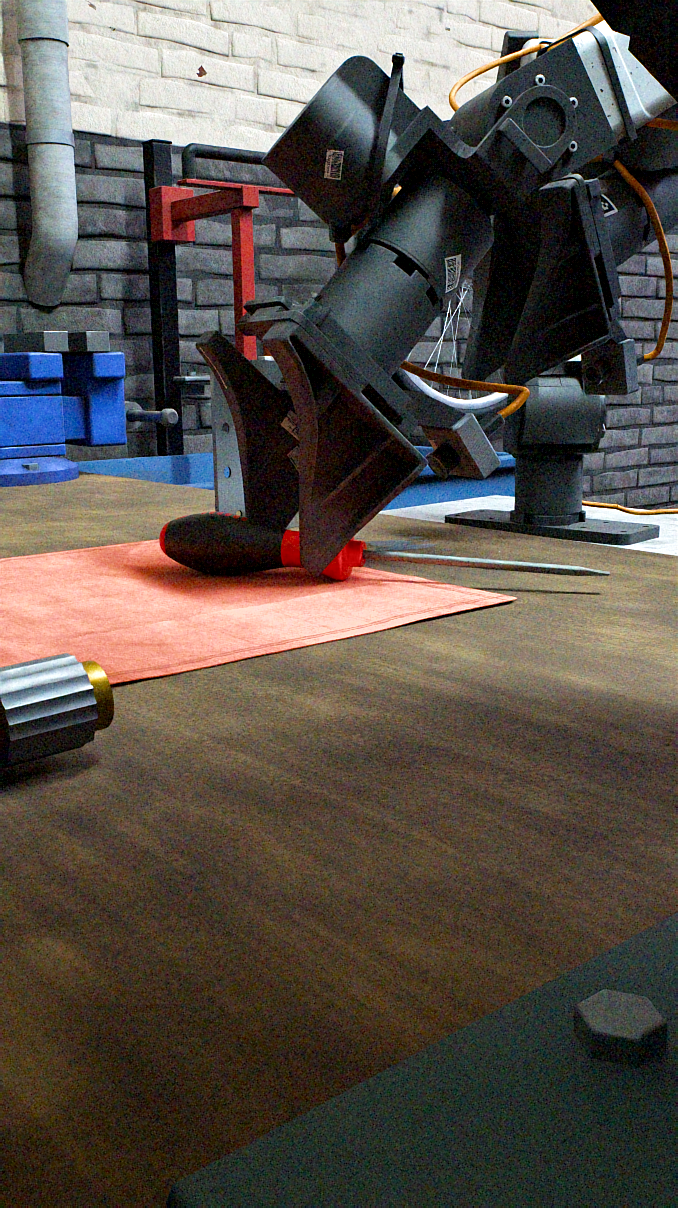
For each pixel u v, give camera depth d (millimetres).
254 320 551
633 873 251
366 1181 144
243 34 2286
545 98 560
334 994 204
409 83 2575
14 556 683
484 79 2725
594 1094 160
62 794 302
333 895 242
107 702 321
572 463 1012
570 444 1050
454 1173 145
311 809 289
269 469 619
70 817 286
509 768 316
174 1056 187
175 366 2173
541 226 677
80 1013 199
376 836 272
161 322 2140
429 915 233
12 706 300
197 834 275
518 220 709
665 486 3461
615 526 1007
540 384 983
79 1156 163
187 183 1823
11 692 302
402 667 422
